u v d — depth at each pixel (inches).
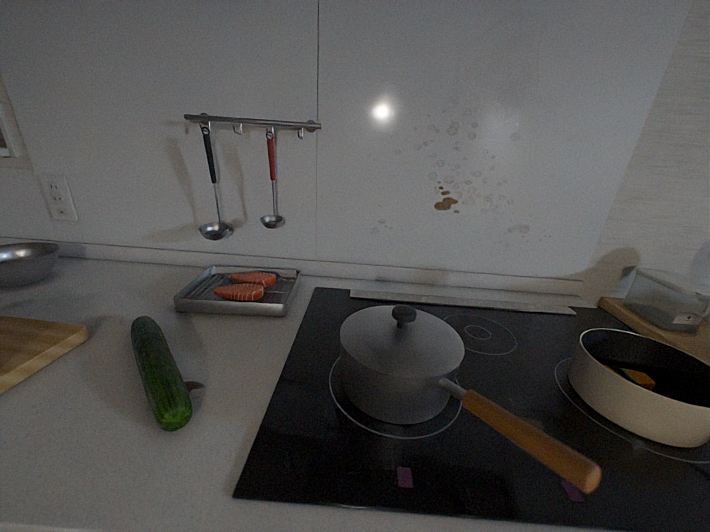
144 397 16.66
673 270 32.54
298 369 19.28
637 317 29.64
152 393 15.10
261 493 12.31
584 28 24.66
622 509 12.66
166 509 11.73
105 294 26.94
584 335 20.31
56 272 30.41
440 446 14.84
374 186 30.24
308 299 28.60
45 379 17.39
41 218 33.01
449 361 15.38
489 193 30.05
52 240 33.91
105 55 26.77
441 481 13.25
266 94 27.45
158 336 19.02
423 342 16.10
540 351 22.88
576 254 32.14
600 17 24.34
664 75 25.79
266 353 20.84
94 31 26.10
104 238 33.63
